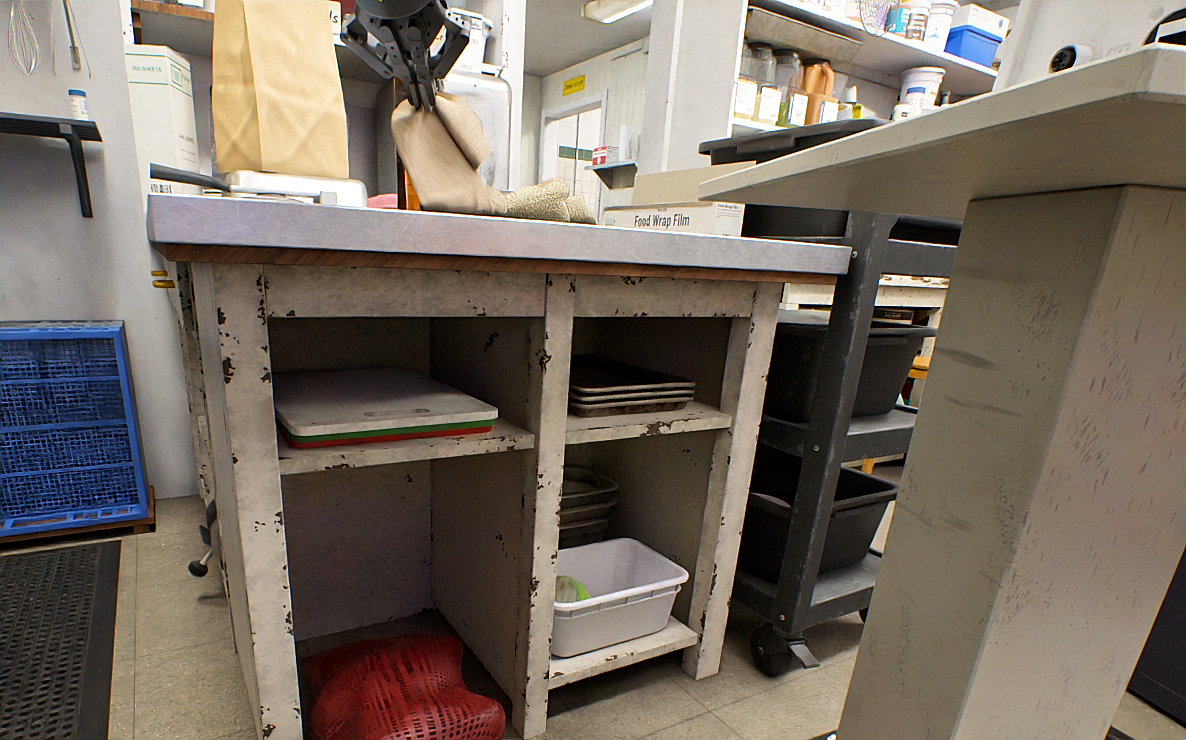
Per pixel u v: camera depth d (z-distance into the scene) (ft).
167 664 4.113
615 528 5.000
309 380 3.446
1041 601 1.126
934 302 8.287
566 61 18.555
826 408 3.627
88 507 5.871
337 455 2.644
